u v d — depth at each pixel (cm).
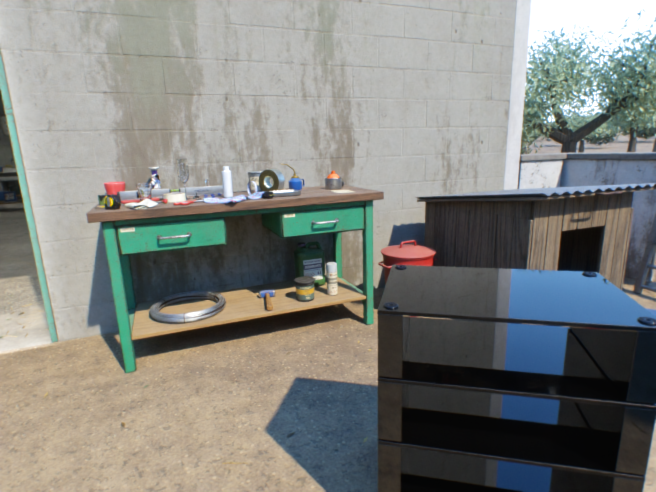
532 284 111.9
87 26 217.8
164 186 247.9
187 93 242.1
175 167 247.9
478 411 116.1
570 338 119.0
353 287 271.6
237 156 260.2
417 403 120.5
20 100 213.7
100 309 248.5
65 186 228.9
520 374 101.2
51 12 211.0
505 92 327.1
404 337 105.8
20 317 282.1
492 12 307.8
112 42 223.3
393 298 104.6
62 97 220.1
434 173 317.7
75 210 233.1
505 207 223.7
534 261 216.4
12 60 209.1
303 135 273.3
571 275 118.5
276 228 231.0
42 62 213.8
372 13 273.8
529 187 357.0
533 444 102.7
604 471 93.6
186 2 232.5
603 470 93.9
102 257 243.1
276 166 270.8
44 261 232.4
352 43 272.8
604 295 102.3
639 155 308.5
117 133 233.0
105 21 220.3
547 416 113.1
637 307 94.3
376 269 315.9
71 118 223.4
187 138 247.1
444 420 112.7
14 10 205.4
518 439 104.6
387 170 302.1
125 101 231.2
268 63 255.7
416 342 119.4
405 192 311.6
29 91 214.3
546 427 108.7
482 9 304.1
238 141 258.6
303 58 263.0
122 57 226.4
